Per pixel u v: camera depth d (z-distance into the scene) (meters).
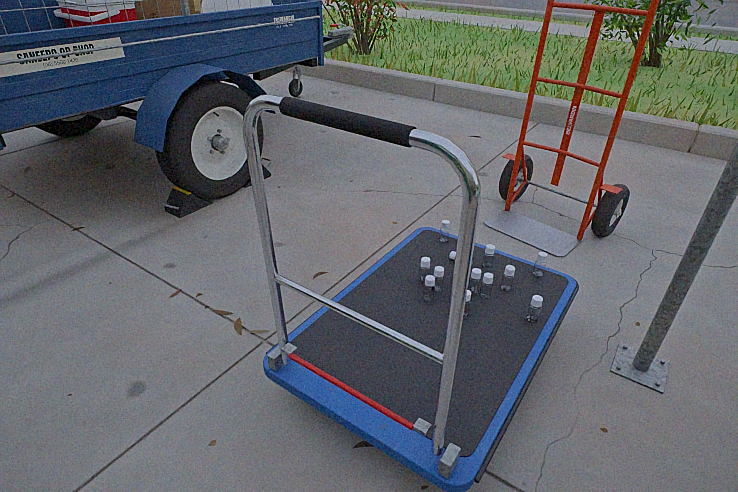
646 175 2.719
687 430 1.277
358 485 1.129
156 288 1.750
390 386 1.168
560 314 1.417
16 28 2.562
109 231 2.083
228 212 2.250
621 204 2.088
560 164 2.053
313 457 1.188
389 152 2.940
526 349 1.285
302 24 2.667
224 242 2.025
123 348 1.490
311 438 1.233
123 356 1.462
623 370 1.444
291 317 1.630
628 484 1.144
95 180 2.517
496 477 1.161
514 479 1.149
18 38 1.591
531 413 1.313
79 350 1.479
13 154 2.794
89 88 1.846
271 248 0.978
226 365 1.439
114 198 2.347
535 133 3.296
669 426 1.286
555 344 1.544
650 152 3.030
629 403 1.349
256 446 1.210
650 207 2.381
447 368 0.820
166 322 1.595
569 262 1.949
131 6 2.617
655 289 1.805
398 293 1.480
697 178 2.698
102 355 1.464
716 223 1.149
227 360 1.456
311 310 1.662
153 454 1.186
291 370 1.209
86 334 1.540
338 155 2.882
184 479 1.133
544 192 2.503
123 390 1.352
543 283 1.539
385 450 1.045
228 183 2.338
